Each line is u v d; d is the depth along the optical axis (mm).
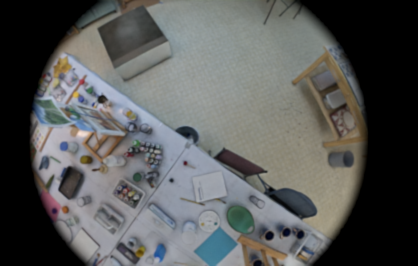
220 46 2213
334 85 1852
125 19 1930
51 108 691
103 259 1087
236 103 2073
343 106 1785
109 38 1877
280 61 2188
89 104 1302
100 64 2158
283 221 1161
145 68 2111
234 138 1998
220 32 2255
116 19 1933
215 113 2048
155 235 1139
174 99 2074
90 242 1105
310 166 1947
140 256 1053
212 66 2157
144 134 1263
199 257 1115
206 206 1179
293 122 2040
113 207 1168
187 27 2266
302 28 2314
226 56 2186
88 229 1133
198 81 2118
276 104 2077
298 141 1999
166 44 1903
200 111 2051
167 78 2122
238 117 2042
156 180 1206
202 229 1140
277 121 2039
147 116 1287
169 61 2165
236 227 1104
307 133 2017
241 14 2325
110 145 1246
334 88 1845
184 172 1218
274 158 1961
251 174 1364
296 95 2103
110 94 1317
